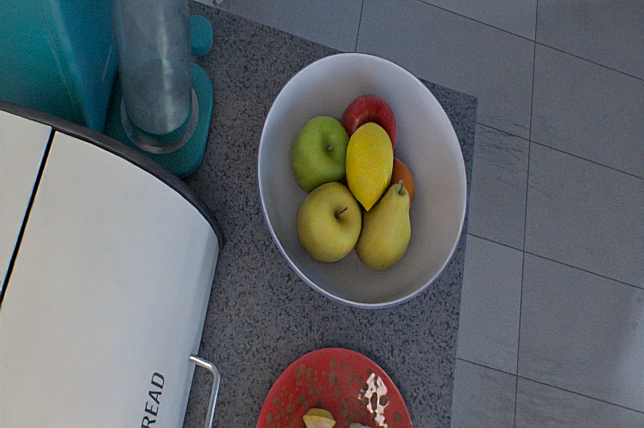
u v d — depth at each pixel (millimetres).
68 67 657
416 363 837
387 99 874
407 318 852
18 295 593
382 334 839
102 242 635
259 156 771
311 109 856
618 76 2201
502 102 2078
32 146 630
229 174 860
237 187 857
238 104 891
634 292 1976
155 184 682
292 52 931
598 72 2189
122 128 825
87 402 602
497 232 1941
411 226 855
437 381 836
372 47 2040
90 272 623
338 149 798
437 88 963
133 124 802
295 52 932
